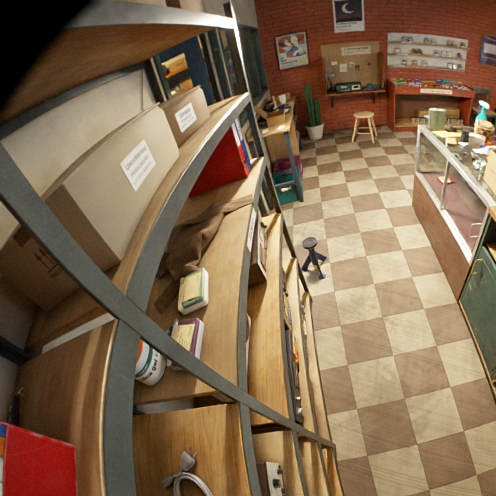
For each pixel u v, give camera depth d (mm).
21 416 122
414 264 2234
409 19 1996
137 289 240
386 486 1478
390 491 1463
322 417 1537
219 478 424
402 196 2681
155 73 440
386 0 1663
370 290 2112
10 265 107
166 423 465
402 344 1907
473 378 1792
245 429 491
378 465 1539
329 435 1494
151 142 271
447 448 1583
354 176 2884
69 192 122
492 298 1453
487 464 1524
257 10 1400
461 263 1748
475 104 3524
